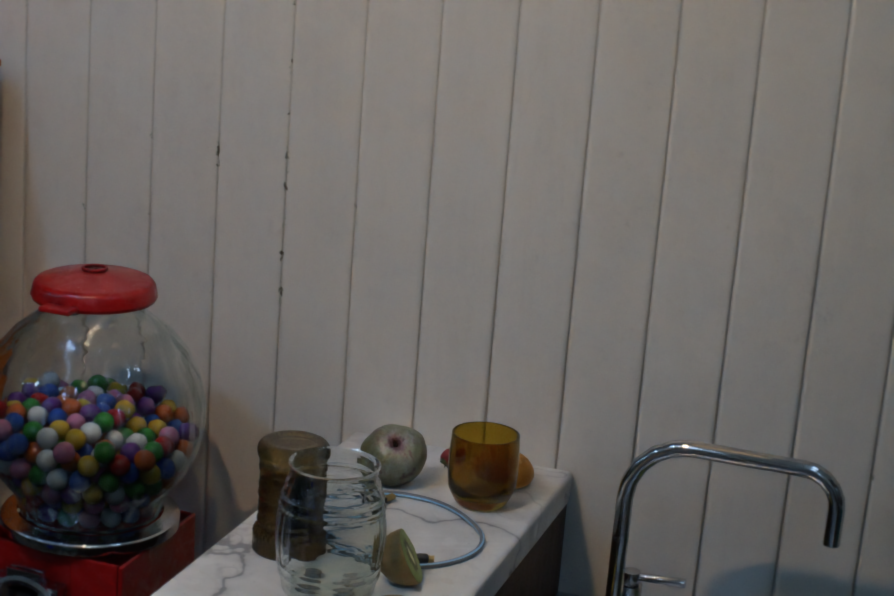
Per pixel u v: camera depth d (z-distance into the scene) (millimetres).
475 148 2082
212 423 2289
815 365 2006
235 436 2282
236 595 1733
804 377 2016
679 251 2029
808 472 1866
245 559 1817
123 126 2231
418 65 2081
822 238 1974
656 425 2088
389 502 1995
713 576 2108
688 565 2116
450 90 2075
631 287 2058
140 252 2265
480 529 1923
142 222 2254
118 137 2237
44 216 2301
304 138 2152
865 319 1975
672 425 2081
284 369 2235
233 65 2160
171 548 2127
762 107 1958
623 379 2088
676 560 2119
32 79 2259
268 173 2179
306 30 2118
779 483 2053
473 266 2117
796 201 1970
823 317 1990
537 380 2124
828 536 1876
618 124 2017
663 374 2070
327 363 2213
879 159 1928
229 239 2218
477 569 1835
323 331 2204
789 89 1943
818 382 2010
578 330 2092
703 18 1957
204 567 1790
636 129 2012
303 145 2154
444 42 2063
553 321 2100
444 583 1796
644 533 2125
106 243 2279
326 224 2169
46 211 2298
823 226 1971
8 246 2330
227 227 2215
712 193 2000
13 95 2274
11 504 2108
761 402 2038
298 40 2124
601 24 1997
